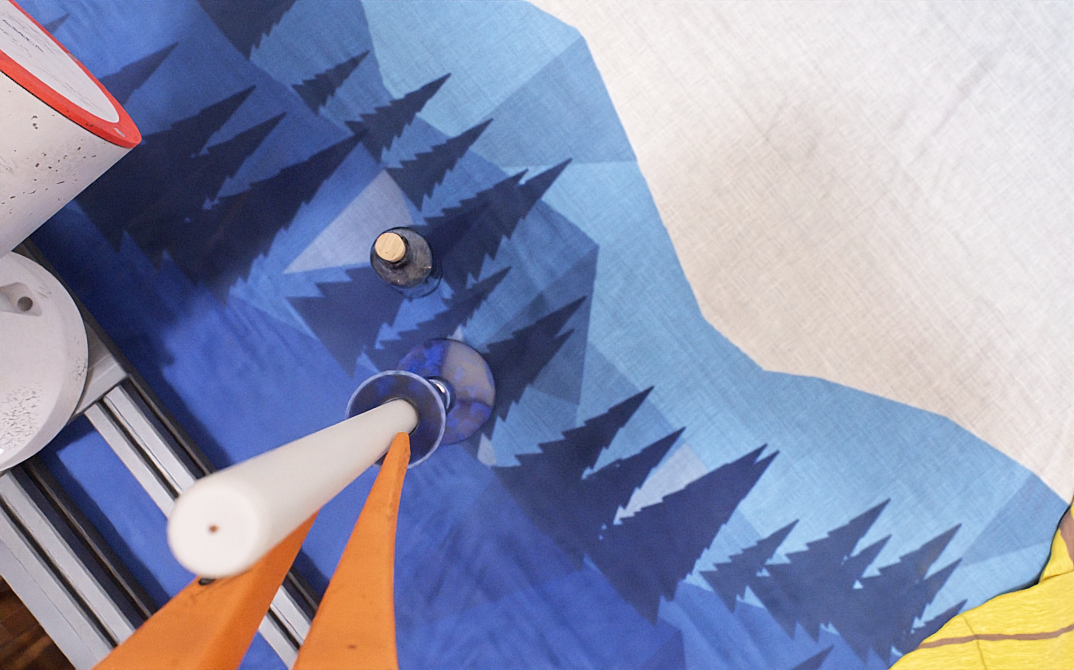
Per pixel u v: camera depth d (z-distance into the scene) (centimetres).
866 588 41.3
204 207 40.8
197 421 40.1
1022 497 42.0
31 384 32.9
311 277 40.9
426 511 40.4
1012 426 42.3
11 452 33.9
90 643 36.2
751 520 41.2
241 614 11.9
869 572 41.3
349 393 40.6
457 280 41.3
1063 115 43.7
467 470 40.6
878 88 43.2
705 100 42.7
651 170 42.2
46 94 19.8
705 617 40.7
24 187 21.6
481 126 41.9
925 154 43.1
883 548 41.5
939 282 42.6
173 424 39.2
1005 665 40.3
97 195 40.6
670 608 40.7
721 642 40.7
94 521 39.5
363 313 40.9
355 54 41.8
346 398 40.5
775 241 42.3
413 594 40.0
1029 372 42.5
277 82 41.5
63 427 36.6
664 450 41.2
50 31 41.1
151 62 41.2
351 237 41.1
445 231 41.4
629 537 40.8
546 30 42.5
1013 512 42.0
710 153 42.5
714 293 41.9
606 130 42.2
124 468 39.7
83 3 41.2
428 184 41.5
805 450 41.6
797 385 41.8
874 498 41.6
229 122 41.2
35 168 21.4
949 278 42.7
